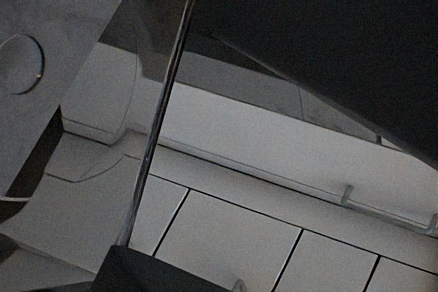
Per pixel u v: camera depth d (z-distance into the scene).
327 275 1.612
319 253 1.636
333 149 1.529
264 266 1.641
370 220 1.651
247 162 1.704
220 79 1.514
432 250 1.601
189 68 1.530
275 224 1.679
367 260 1.613
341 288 1.595
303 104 1.461
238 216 1.700
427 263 1.590
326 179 1.621
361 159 1.514
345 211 1.669
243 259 1.655
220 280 1.641
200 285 0.051
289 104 1.480
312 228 1.663
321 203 1.685
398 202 1.571
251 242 1.669
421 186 1.496
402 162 1.465
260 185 1.725
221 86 1.530
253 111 1.548
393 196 1.563
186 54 1.499
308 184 1.666
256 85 1.479
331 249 1.636
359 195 1.613
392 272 1.593
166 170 1.776
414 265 1.593
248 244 1.668
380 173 1.522
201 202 1.728
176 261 1.675
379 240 1.628
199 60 1.496
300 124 1.514
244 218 1.696
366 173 1.543
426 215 1.563
